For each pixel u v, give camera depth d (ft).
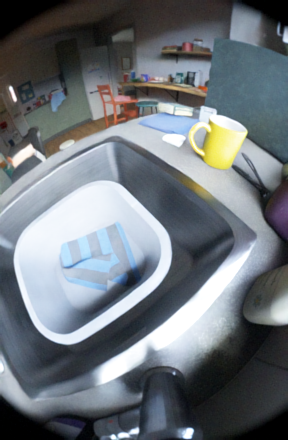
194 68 3.212
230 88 0.904
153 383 0.240
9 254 0.847
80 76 5.327
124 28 2.578
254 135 1.086
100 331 0.844
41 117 5.808
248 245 0.579
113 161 1.226
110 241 1.239
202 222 0.827
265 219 0.662
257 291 0.402
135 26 2.296
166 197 0.997
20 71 2.713
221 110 1.190
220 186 0.785
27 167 3.465
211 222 0.760
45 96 5.710
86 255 1.156
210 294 0.479
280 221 0.547
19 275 0.651
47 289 0.814
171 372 0.304
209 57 2.448
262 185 0.722
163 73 4.249
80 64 4.595
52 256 1.083
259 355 0.281
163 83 3.832
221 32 1.247
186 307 0.459
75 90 5.975
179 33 2.040
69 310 0.840
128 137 1.100
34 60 2.533
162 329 0.417
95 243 1.227
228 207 0.703
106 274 1.056
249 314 0.373
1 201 0.775
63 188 1.051
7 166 5.547
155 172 0.926
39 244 0.947
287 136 0.775
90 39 3.710
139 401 0.229
